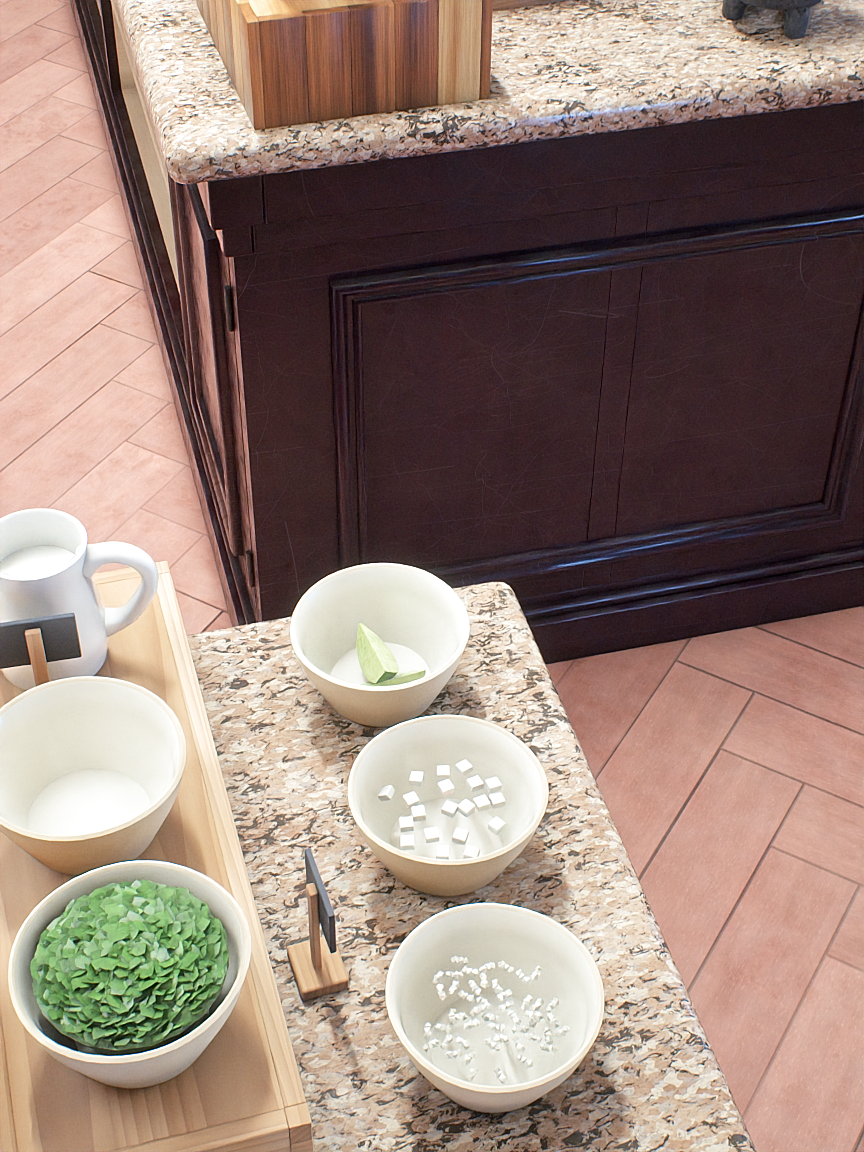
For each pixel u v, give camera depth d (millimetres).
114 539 2766
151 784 1066
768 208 2161
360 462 2246
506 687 1268
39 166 3604
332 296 2067
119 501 2833
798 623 2645
